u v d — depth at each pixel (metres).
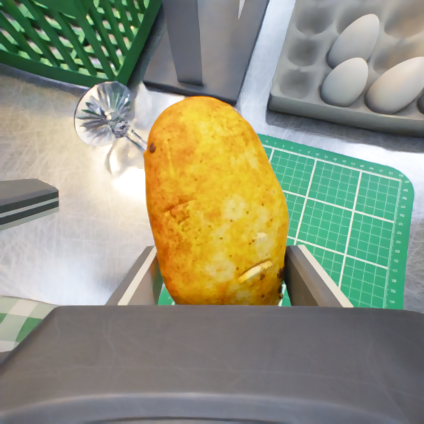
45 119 0.339
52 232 0.290
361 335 0.056
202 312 0.063
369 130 0.312
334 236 0.271
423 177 0.290
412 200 0.280
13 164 0.320
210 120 0.094
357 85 0.277
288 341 0.055
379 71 0.332
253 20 0.364
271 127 0.320
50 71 0.337
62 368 0.052
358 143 0.308
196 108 0.095
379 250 0.265
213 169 0.092
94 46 0.278
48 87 0.355
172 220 0.097
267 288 0.109
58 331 0.060
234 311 0.063
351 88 0.278
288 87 0.332
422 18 0.338
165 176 0.095
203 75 0.338
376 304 0.249
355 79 0.273
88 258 0.279
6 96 0.352
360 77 0.272
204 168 0.092
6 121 0.340
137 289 0.094
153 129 0.099
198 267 0.099
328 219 0.277
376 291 0.253
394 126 0.296
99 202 0.299
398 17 0.342
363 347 0.054
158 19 0.387
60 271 0.276
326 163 0.298
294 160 0.301
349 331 0.057
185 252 0.099
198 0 0.380
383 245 0.266
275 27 0.371
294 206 0.284
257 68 0.350
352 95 0.285
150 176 0.101
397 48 0.323
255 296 0.106
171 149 0.093
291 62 0.343
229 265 0.098
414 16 0.341
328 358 0.051
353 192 0.286
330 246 0.268
